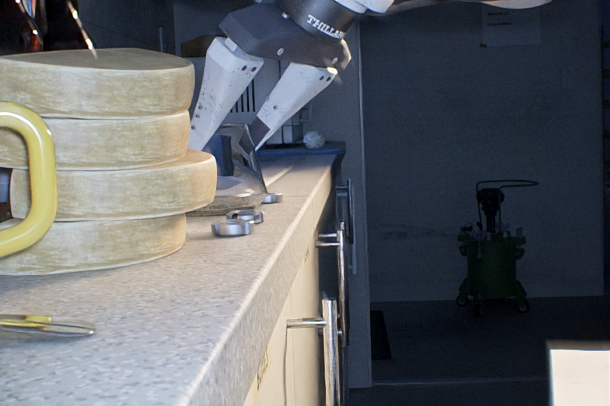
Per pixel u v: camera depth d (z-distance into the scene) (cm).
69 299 34.3
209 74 57.4
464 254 408.5
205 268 40.5
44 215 35.8
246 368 31.7
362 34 421.5
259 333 35.9
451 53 419.0
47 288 36.9
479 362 319.1
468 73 419.4
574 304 407.4
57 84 39.4
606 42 682.1
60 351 26.2
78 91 39.8
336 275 200.4
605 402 68.8
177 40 289.0
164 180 42.4
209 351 25.7
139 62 43.8
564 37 413.9
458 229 427.6
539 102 418.1
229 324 29.2
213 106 58.8
